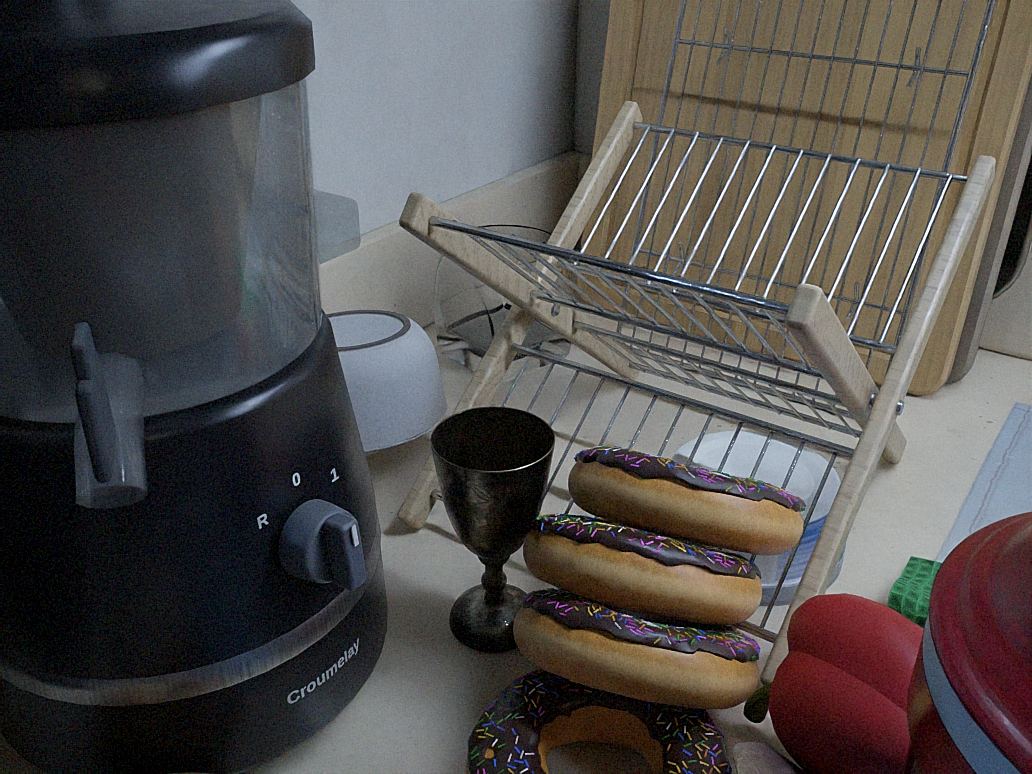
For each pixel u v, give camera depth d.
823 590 0.453
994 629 0.230
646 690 0.369
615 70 0.757
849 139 0.672
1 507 0.335
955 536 0.551
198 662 0.359
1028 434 0.648
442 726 0.430
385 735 0.425
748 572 0.400
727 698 0.380
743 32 0.695
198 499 0.339
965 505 0.577
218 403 0.340
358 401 0.559
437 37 0.731
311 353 0.375
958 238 0.499
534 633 0.392
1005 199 0.648
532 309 0.559
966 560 0.257
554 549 0.400
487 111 0.807
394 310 0.745
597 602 0.436
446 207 0.772
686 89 0.728
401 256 0.734
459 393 0.693
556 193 0.890
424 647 0.473
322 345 0.382
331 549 0.358
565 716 0.405
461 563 0.528
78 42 0.269
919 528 0.559
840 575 0.522
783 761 0.367
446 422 0.452
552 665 0.384
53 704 0.365
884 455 0.592
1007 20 0.603
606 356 0.654
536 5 0.822
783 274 0.721
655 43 0.733
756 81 0.698
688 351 0.754
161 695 0.360
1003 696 0.216
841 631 0.372
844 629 0.371
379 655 0.445
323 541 0.358
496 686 0.451
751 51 0.670
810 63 0.647
